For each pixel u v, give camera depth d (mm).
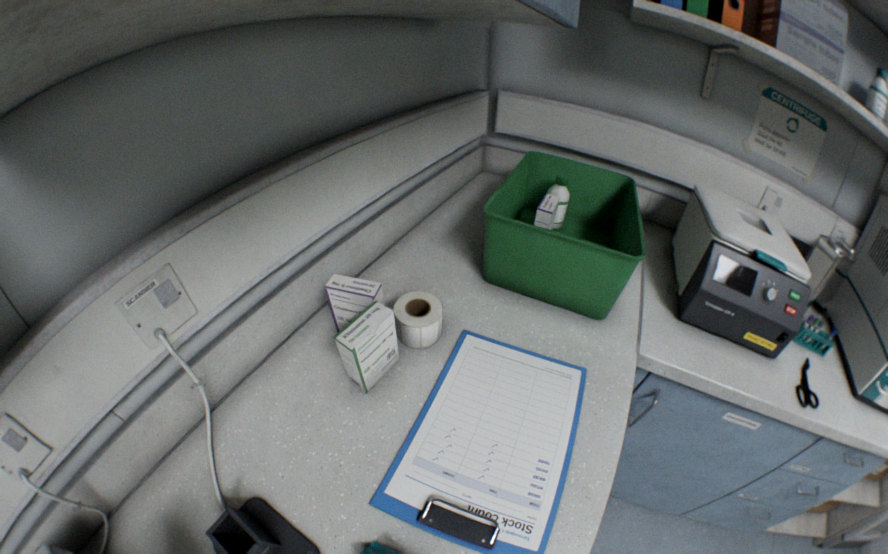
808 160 468
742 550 610
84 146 183
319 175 459
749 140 576
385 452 400
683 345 520
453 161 919
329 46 408
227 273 371
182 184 306
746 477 514
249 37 297
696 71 575
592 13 642
